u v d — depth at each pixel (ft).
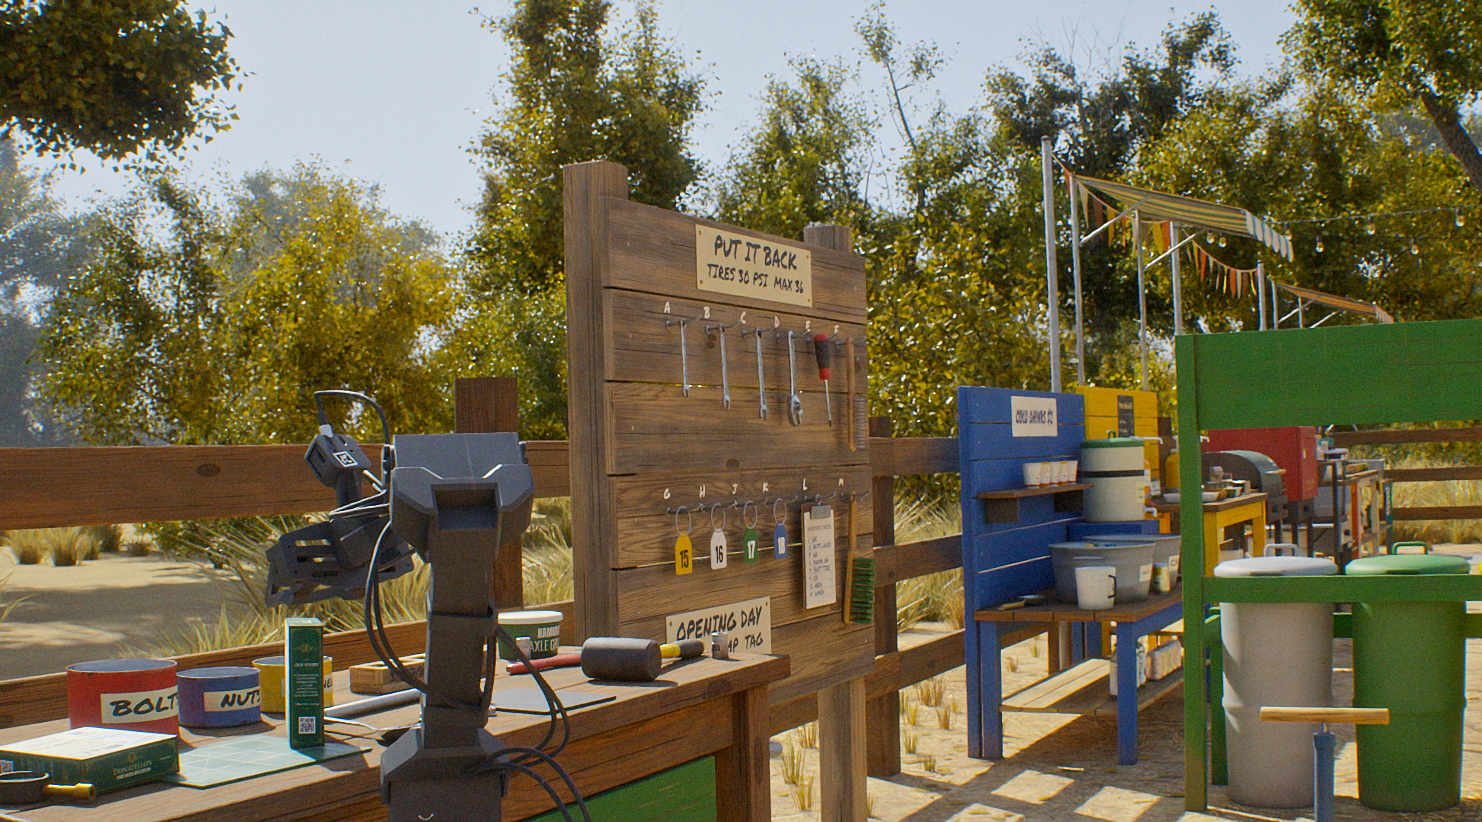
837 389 12.668
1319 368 15.868
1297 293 44.598
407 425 84.120
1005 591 20.698
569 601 12.921
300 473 10.231
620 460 9.787
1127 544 21.026
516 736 5.997
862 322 13.165
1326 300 43.301
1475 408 15.155
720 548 10.624
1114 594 19.203
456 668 3.896
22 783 4.599
